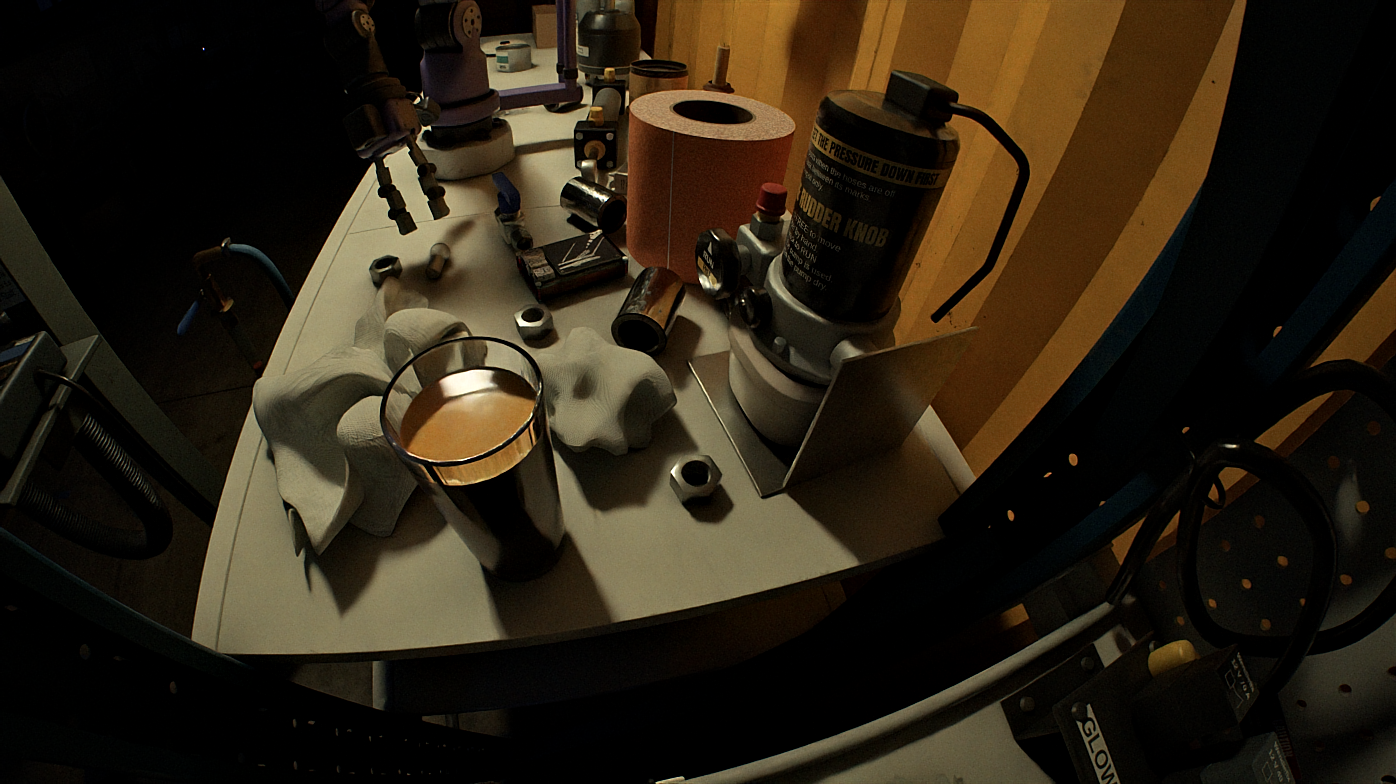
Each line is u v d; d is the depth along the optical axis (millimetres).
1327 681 86
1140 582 212
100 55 1575
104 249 1760
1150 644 153
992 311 426
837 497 337
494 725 939
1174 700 111
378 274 444
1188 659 129
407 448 190
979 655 473
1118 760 122
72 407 371
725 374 402
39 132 1050
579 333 375
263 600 243
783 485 335
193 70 2344
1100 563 227
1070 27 253
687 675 523
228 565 253
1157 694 119
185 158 2993
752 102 455
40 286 296
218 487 681
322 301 433
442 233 522
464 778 516
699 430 367
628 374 338
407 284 457
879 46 485
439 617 259
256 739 241
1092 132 276
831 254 252
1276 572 126
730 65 921
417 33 484
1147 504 169
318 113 3668
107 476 518
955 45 409
